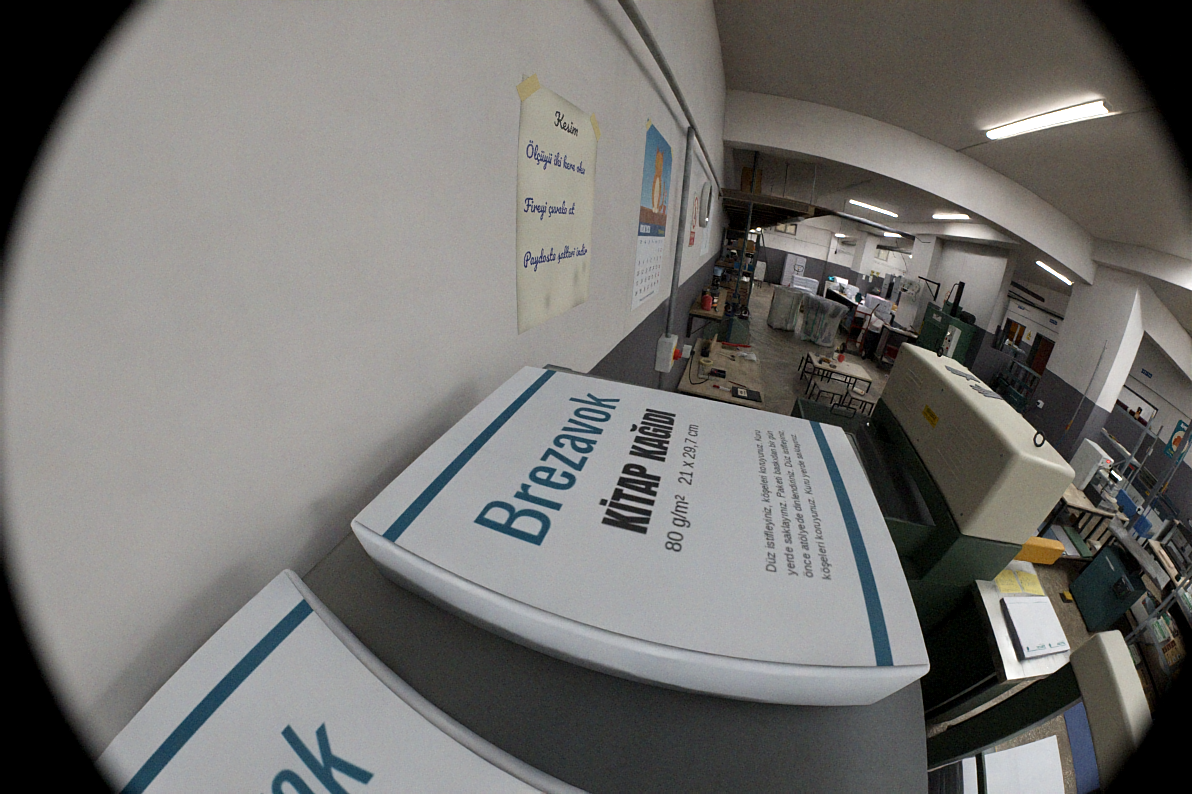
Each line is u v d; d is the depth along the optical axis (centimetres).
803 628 11.3
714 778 9.3
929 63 74.6
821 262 1303.1
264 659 6.8
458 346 29.8
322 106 10.5
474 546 14.5
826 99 173.0
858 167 201.4
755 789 8.5
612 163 50.1
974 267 354.0
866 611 11.6
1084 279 119.8
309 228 13.5
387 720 6.9
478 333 32.1
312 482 17.5
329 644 8.5
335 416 18.8
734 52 143.6
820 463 21.3
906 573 106.4
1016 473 67.2
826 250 1268.7
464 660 13.7
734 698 12.3
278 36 5.6
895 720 9.7
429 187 20.8
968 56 51.2
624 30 37.1
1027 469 64.5
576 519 16.5
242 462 12.4
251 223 10.1
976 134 110.0
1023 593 74.2
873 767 7.9
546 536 15.4
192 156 5.5
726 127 225.4
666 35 54.3
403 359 23.8
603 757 10.3
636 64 45.7
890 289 1043.5
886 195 400.0
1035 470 62.8
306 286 14.6
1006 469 69.9
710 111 142.1
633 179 61.5
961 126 113.2
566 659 14.0
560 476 19.1
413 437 26.6
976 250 343.3
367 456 22.1
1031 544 75.6
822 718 11.0
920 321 536.4
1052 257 137.8
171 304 7.2
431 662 13.3
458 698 11.9
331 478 19.0
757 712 11.9
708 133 148.7
